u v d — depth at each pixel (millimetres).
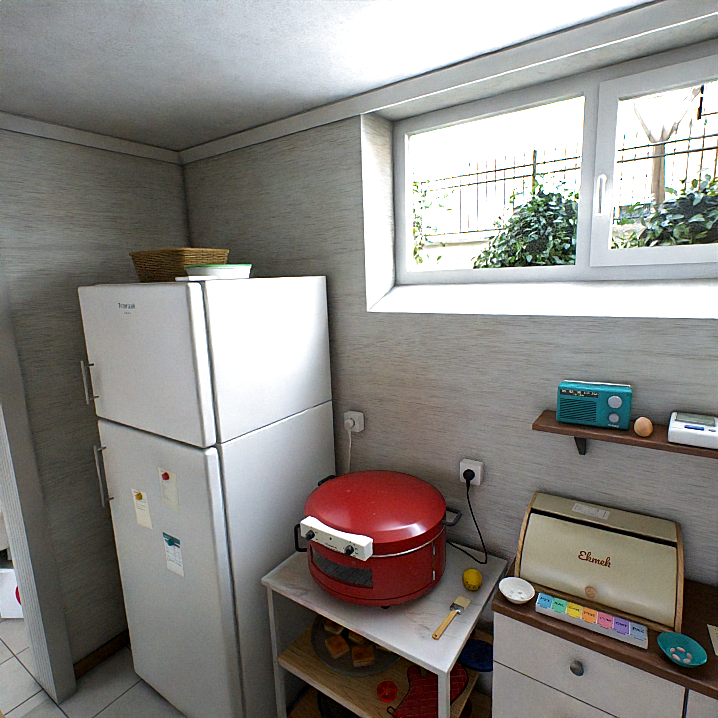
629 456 1354
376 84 1532
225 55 1294
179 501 1544
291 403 1725
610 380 1348
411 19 1146
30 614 1923
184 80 1446
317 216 1867
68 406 1942
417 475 1802
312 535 1389
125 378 1612
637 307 1322
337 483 1645
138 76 1406
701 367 1217
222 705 1615
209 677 1634
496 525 1643
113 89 1493
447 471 1720
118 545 1884
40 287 1823
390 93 1561
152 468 1611
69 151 1874
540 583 1289
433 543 1405
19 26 1111
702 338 1205
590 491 1435
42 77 1388
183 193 2320
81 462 2003
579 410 1305
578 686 1173
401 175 1879
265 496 1645
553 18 1167
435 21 1160
